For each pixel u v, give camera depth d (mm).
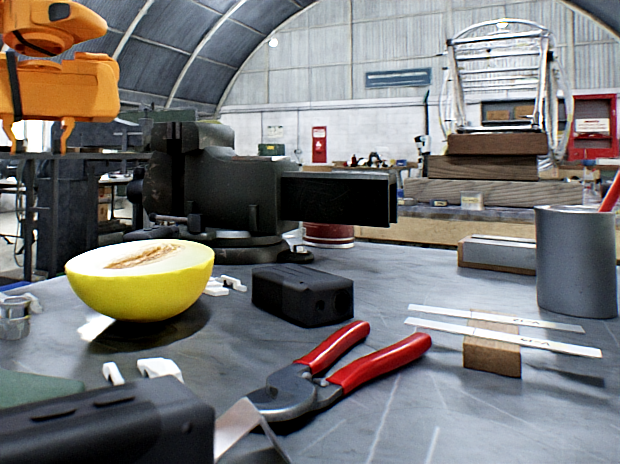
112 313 523
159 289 514
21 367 459
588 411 388
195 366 465
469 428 362
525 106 8058
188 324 580
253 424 304
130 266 537
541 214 654
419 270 865
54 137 4101
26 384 352
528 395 413
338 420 372
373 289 739
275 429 359
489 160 2019
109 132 3812
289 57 13660
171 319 597
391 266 895
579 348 450
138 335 543
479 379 442
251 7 12301
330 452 332
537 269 664
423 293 719
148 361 446
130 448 215
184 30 11461
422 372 456
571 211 622
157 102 12295
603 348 517
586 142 7832
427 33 11960
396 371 457
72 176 3983
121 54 10536
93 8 9229
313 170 9382
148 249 646
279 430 358
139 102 11744
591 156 7468
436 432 357
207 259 581
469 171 2053
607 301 611
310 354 452
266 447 337
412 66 12092
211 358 483
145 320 546
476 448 337
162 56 11588
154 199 1040
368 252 1023
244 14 12404
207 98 14062
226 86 14499
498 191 1986
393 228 1991
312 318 568
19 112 628
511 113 8348
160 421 224
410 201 1989
